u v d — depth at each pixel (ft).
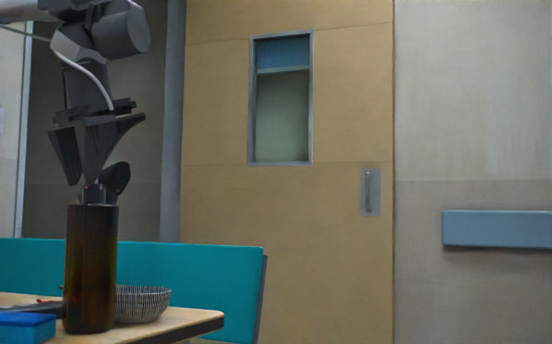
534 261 8.338
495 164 8.652
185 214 9.880
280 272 9.131
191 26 10.161
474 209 8.710
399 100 9.287
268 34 9.565
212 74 9.915
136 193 11.065
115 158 11.324
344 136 8.923
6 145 6.831
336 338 8.698
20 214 6.959
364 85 8.871
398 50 9.363
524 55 8.629
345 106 8.958
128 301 2.803
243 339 4.340
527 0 8.679
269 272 9.202
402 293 9.008
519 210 8.472
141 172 11.062
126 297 2.803
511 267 8.447
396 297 9.037
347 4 9.090
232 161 9.624
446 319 8.727
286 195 9.204
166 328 2.757
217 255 4.647
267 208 9.310
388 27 8.806
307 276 8.956
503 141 8.637
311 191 9.050
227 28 9.880
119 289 3.097
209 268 4.643
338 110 8.996
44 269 5.179
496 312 8.471
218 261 4.627
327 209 8.926
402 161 9.184
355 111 8.890
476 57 8.890
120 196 11.200
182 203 9.921
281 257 9.146
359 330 8.577
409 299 8.960
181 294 4.679
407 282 8.993
